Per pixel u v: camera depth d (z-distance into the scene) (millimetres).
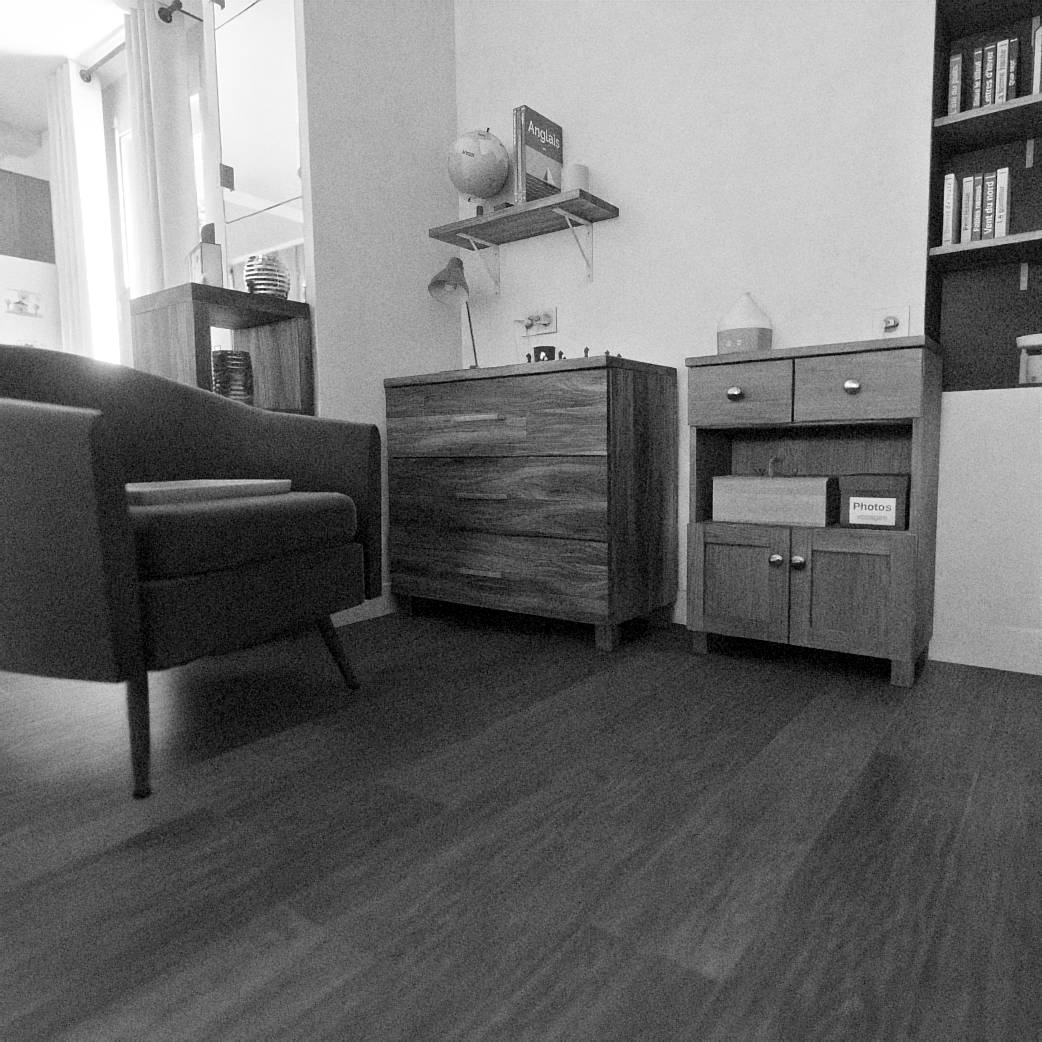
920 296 1709
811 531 1621
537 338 2385
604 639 1873
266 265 1993
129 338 4072
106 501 1003
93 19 3378
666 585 2080
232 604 1206
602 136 2179
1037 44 1599
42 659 1060
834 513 1717
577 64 2210
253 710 1479
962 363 1871
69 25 3422
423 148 2391
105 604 1010
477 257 2510
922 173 1686
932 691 1526
